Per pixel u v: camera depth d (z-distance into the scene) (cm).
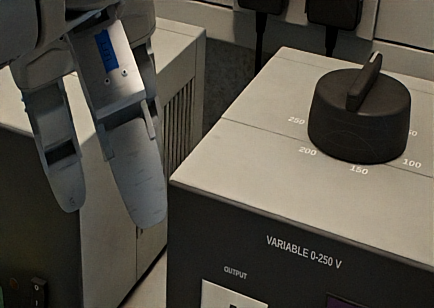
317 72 62.1
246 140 53.7
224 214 48.5
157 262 71.7
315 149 52.7
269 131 54.8
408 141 53.5
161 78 62.9
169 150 68.1
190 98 69.8
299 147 52.9
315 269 46.7
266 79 61.1
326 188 49.0
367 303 45.8
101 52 35.1
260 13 72.9
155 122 47.6
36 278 60.4
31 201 57.2
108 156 35.2
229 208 48.1
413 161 51.4
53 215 56.7
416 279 43.5
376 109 50.1
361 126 50.0
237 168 50.8
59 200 48.3
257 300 50.1
